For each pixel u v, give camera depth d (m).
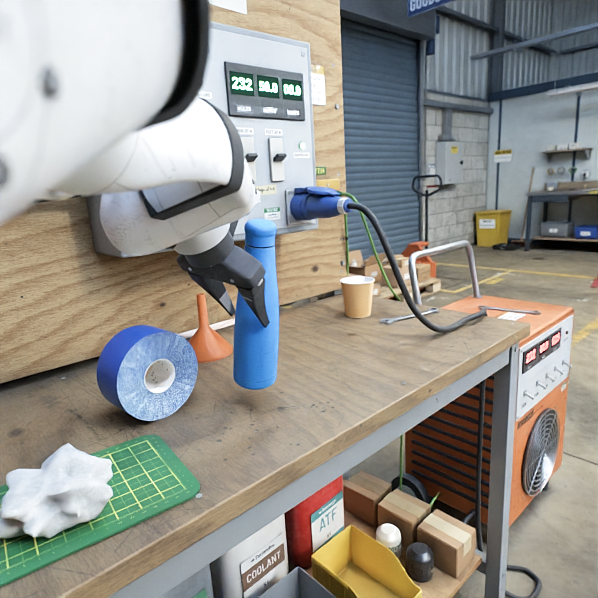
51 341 0.887
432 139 6.903
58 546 0.457
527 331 1.052
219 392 0.793
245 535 0.577
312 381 0.815
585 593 1.335
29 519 0.450
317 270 1.353
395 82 6.085
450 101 7.091
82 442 0.657
